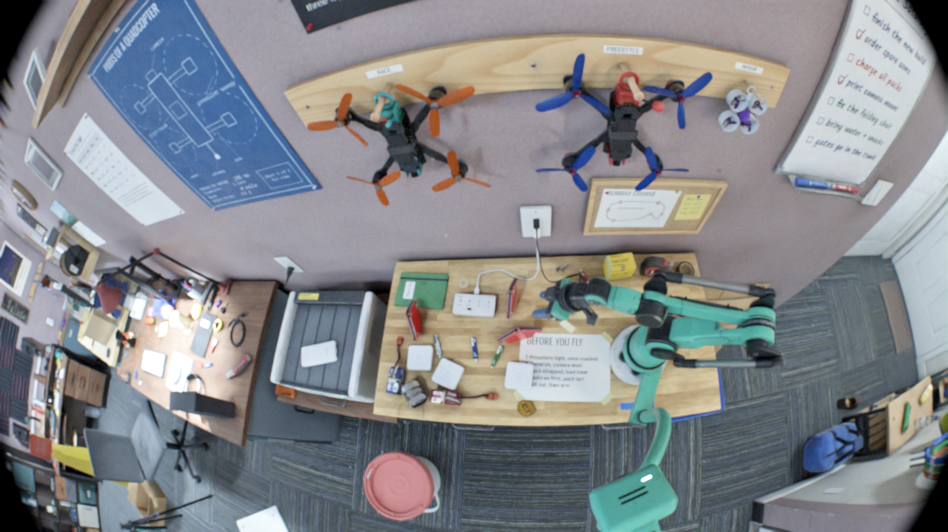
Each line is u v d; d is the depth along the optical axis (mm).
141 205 754
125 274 863
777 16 242
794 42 264
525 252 946
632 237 835
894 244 1110
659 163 501
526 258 937
